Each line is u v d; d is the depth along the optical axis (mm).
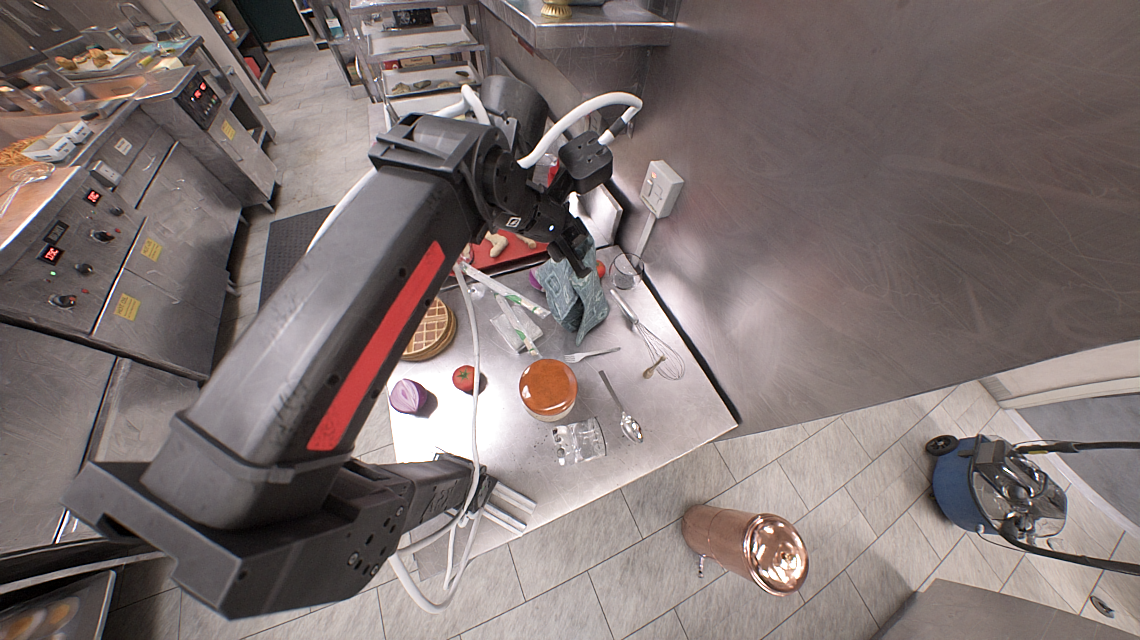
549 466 530
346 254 124
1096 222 156
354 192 190
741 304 496
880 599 1126
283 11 3657
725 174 436
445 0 1039
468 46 1203
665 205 558
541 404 494
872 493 1353
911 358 287
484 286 721
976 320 228
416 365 608
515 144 208
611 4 449
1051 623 718
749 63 339
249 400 96
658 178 541
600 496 511
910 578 1166
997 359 221
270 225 1990
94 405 831
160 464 85
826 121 289
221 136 1592
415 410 525
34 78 1163
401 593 1069
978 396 1675
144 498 77
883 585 1153
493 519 465
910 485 1378
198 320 1298
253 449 90
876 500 1337
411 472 239
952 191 217
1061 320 180
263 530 91
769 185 378
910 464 1434
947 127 206
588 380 617
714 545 979
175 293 1211
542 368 526
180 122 1387
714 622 1082
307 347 105
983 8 166
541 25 358
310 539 99
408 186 142
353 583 134
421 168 144
